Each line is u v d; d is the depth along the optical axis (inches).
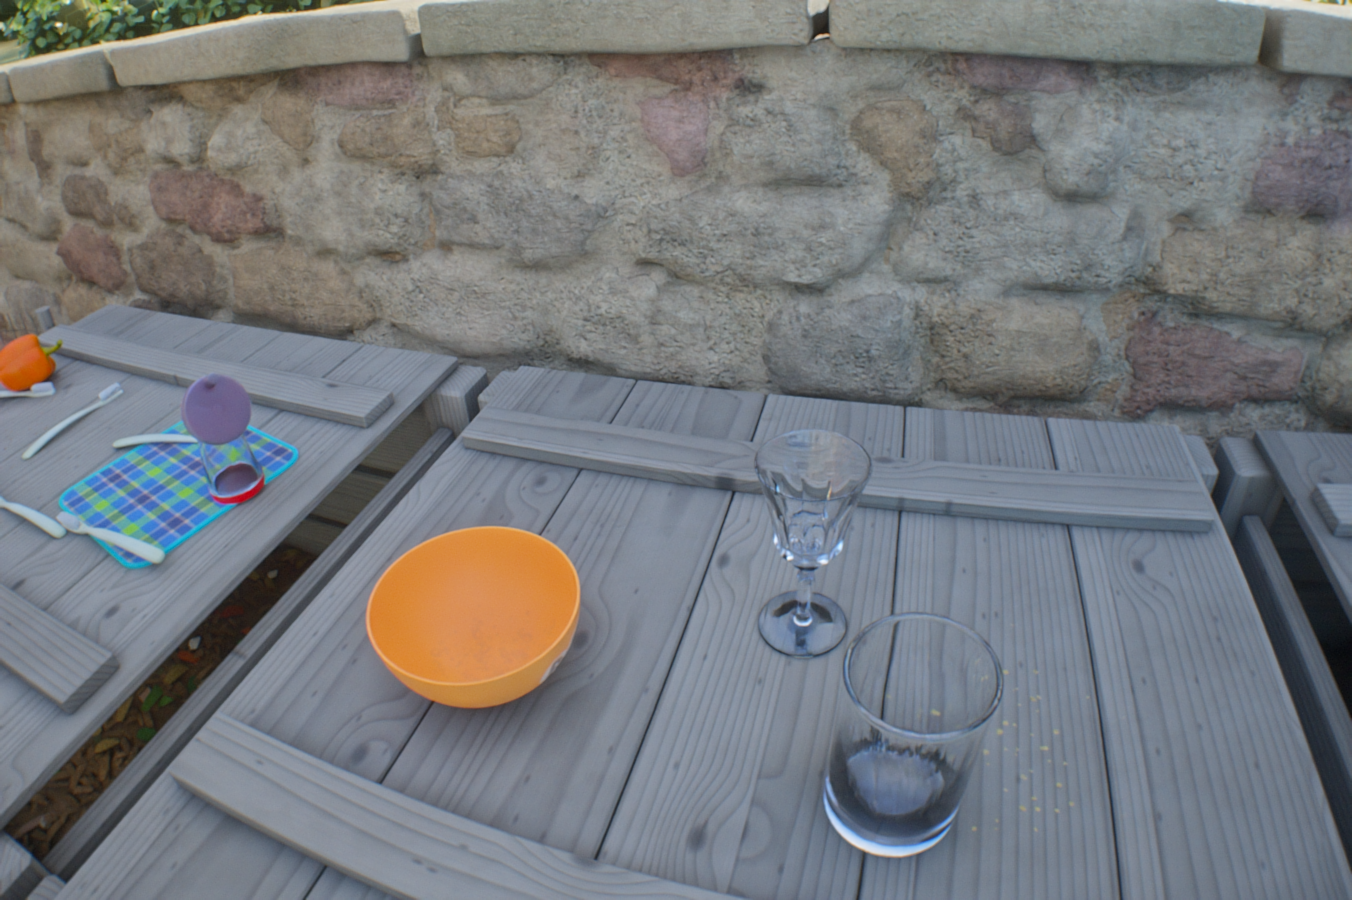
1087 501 24.51
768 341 37.65
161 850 14.66
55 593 22.87
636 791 17.10
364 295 45.48
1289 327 29.20
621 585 24.07
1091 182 30.02
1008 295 33.63
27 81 46.42
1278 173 26.93
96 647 19.99
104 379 38.09
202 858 14.64
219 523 27.08
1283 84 25.78
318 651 21.44
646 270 38.99
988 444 29.38
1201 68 26.86
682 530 26.40
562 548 25.84
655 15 31.67
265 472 30.04
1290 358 29.38
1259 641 18.27
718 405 33.72
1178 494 24.03
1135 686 17.96
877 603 22.44
